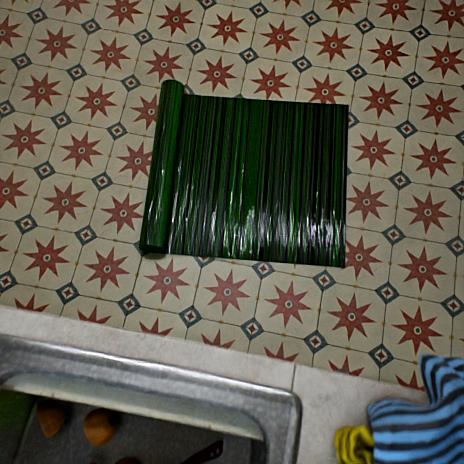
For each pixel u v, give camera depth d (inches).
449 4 81.63
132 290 68.18
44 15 81.52
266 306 67.41
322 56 79.19
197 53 79.51
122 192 72.52
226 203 71.76
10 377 31.45
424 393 30.02
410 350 65.66
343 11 81.58
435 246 69.83
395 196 72.09
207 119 75.86
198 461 34.37
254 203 71.73
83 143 74.89
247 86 77.71
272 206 71.58
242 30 80.72
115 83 77.93
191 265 69.18
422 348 65.73
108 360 30.48
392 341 66.00
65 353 30.63
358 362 65.21
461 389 28.34
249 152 74.20
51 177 73.26
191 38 80.32
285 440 29.16
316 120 75.69
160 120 72.48
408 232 70.46
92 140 75.04
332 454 29.03
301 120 75.71
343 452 28.28
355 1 82.10
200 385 30.06
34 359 30.61
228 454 35.28
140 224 71.03
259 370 30.40
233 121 75.74
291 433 29.21
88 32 80.64
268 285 68.28
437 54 79.01
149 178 70.37
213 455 34.47
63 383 31.42
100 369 30.39
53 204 72.00
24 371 31.30
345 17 81.24
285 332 66.37
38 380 31.49
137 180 73.08
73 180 73.11
